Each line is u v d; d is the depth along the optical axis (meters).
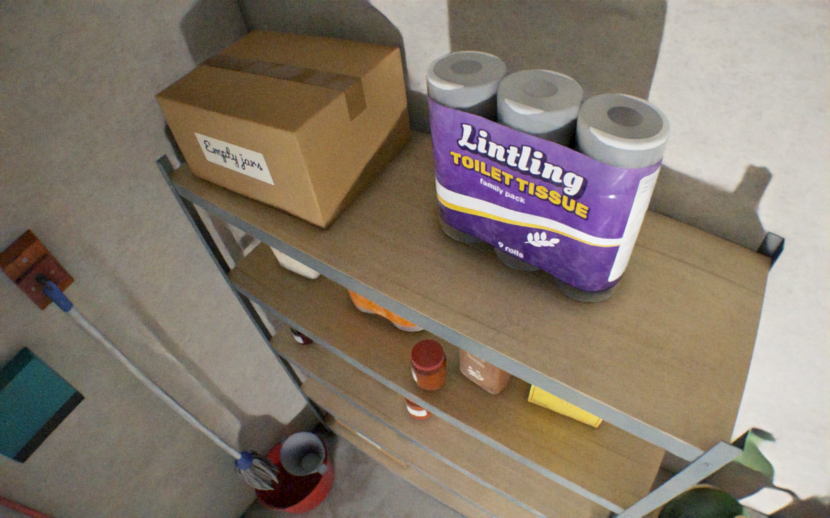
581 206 0.571
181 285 1.293
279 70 0.853
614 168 0.503
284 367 1.737
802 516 1.093
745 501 1.233
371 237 0.842
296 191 0.822
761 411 0.947
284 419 2.026
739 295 0.661
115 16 0.851
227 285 1.450
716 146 0.648
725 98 0.591
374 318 1.184
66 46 0.793
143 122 1.013
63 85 0.821
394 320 1.129
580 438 0.916
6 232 0.825
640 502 0.732
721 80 0.578
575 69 0.718
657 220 0.786
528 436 0.938
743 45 0.525
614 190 0.524
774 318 0.771
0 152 0.762
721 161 0.659
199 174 1.012
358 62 0.830
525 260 0.719
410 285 0.762
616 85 0.692
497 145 0.601
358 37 0.949
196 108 0.813
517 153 0.585
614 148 0.486
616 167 0.500
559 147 0.538
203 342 1.448
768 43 0.501
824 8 0.424
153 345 1.278
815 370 0.772
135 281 1.155
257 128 0.748
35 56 0.750
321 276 1.294
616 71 0.676
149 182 1.088
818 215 0.597
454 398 1.018
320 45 0.905
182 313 1.333
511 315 0.702
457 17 0.780
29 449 0.933
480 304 0.722
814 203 0.591
